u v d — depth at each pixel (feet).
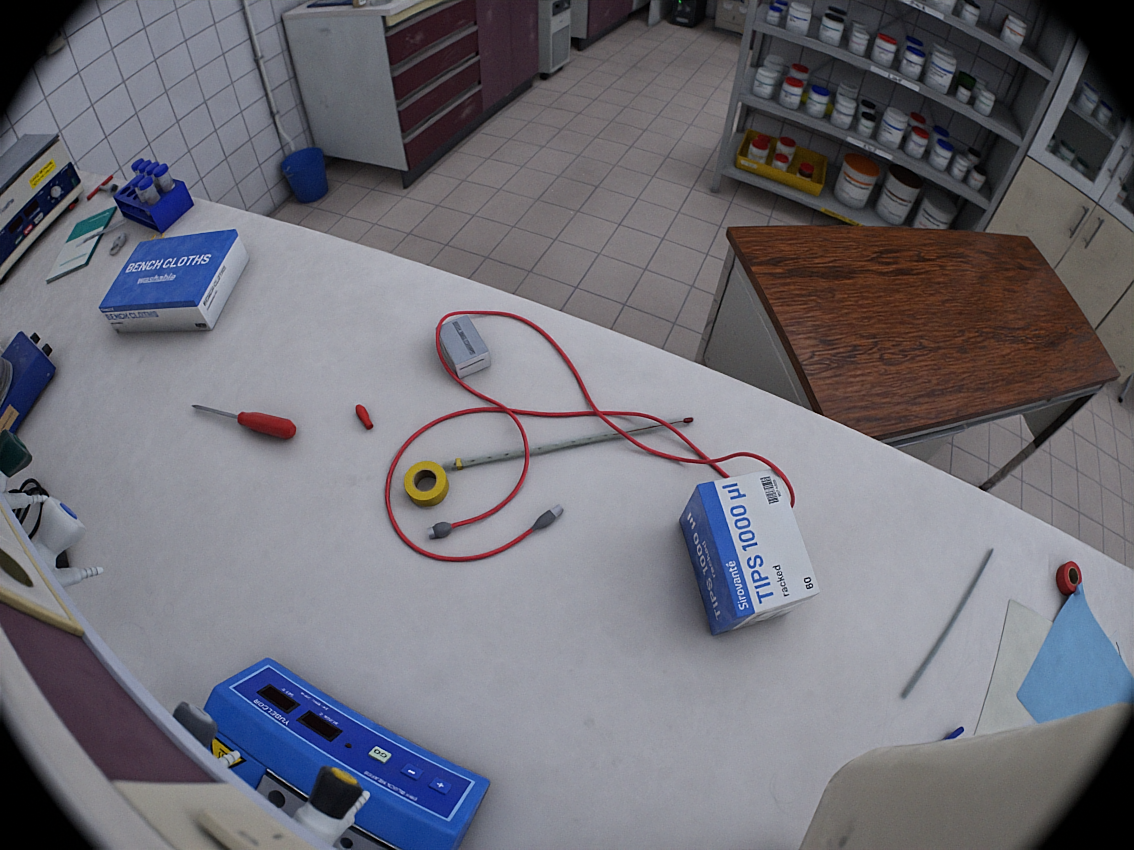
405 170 7.413
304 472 2.066
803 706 1.631
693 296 6.622
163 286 2.323
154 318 2.365
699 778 1.516
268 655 1.680
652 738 1.595
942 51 4.829
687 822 1.435
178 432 2.142
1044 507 5.126
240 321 2.484
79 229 3.030
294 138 7.250
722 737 1.589
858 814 0.883
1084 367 3.192
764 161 7.339
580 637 1.776
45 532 0.963
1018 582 1.814
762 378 3.683
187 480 2.022
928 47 5.365
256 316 2.499
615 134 8.618
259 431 2.119
